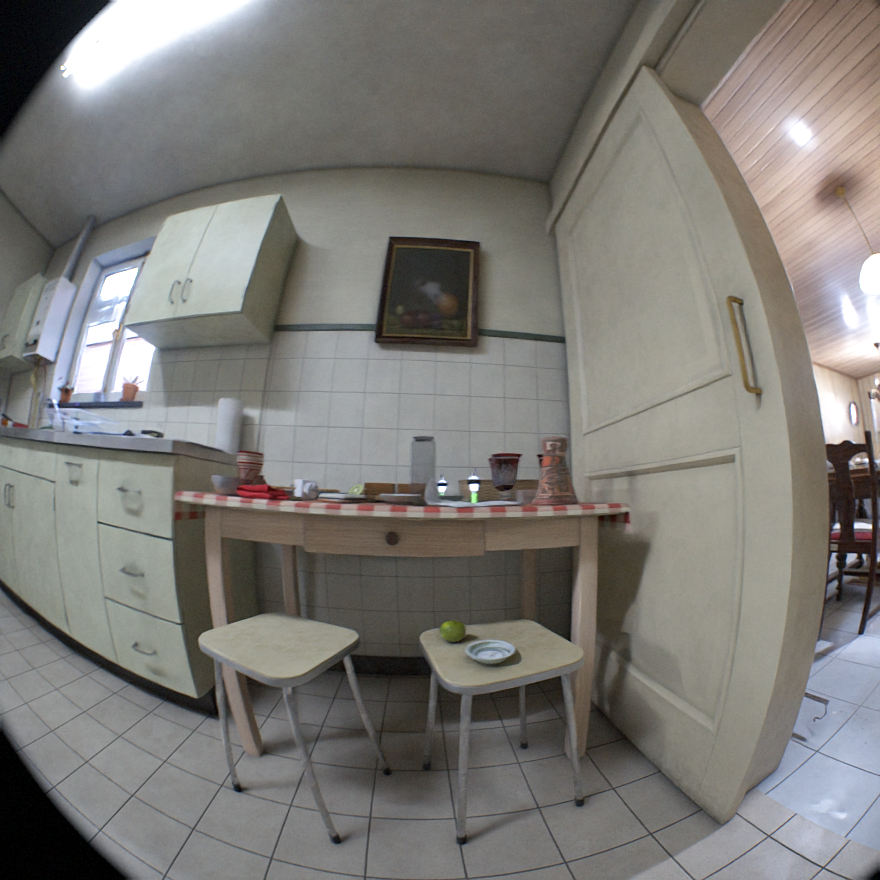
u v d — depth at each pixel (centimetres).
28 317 72.3
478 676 54.0
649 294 88.2
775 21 41.9
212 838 18.8
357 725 84.8
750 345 54.5
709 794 40.6
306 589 125.1
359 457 139.0
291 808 40.4
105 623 54.6
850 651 79.1
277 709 82.1
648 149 78.3
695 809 41.0
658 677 73.3
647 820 42.2
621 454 103.2
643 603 85.6
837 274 222.6
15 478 45.4
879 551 93.5
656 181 77.8
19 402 82.1
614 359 109.0
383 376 146.4
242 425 129.5
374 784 58.0
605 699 95.0
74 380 117.1
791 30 41.5
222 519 67.5
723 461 62.7
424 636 72.1
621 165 94.4
